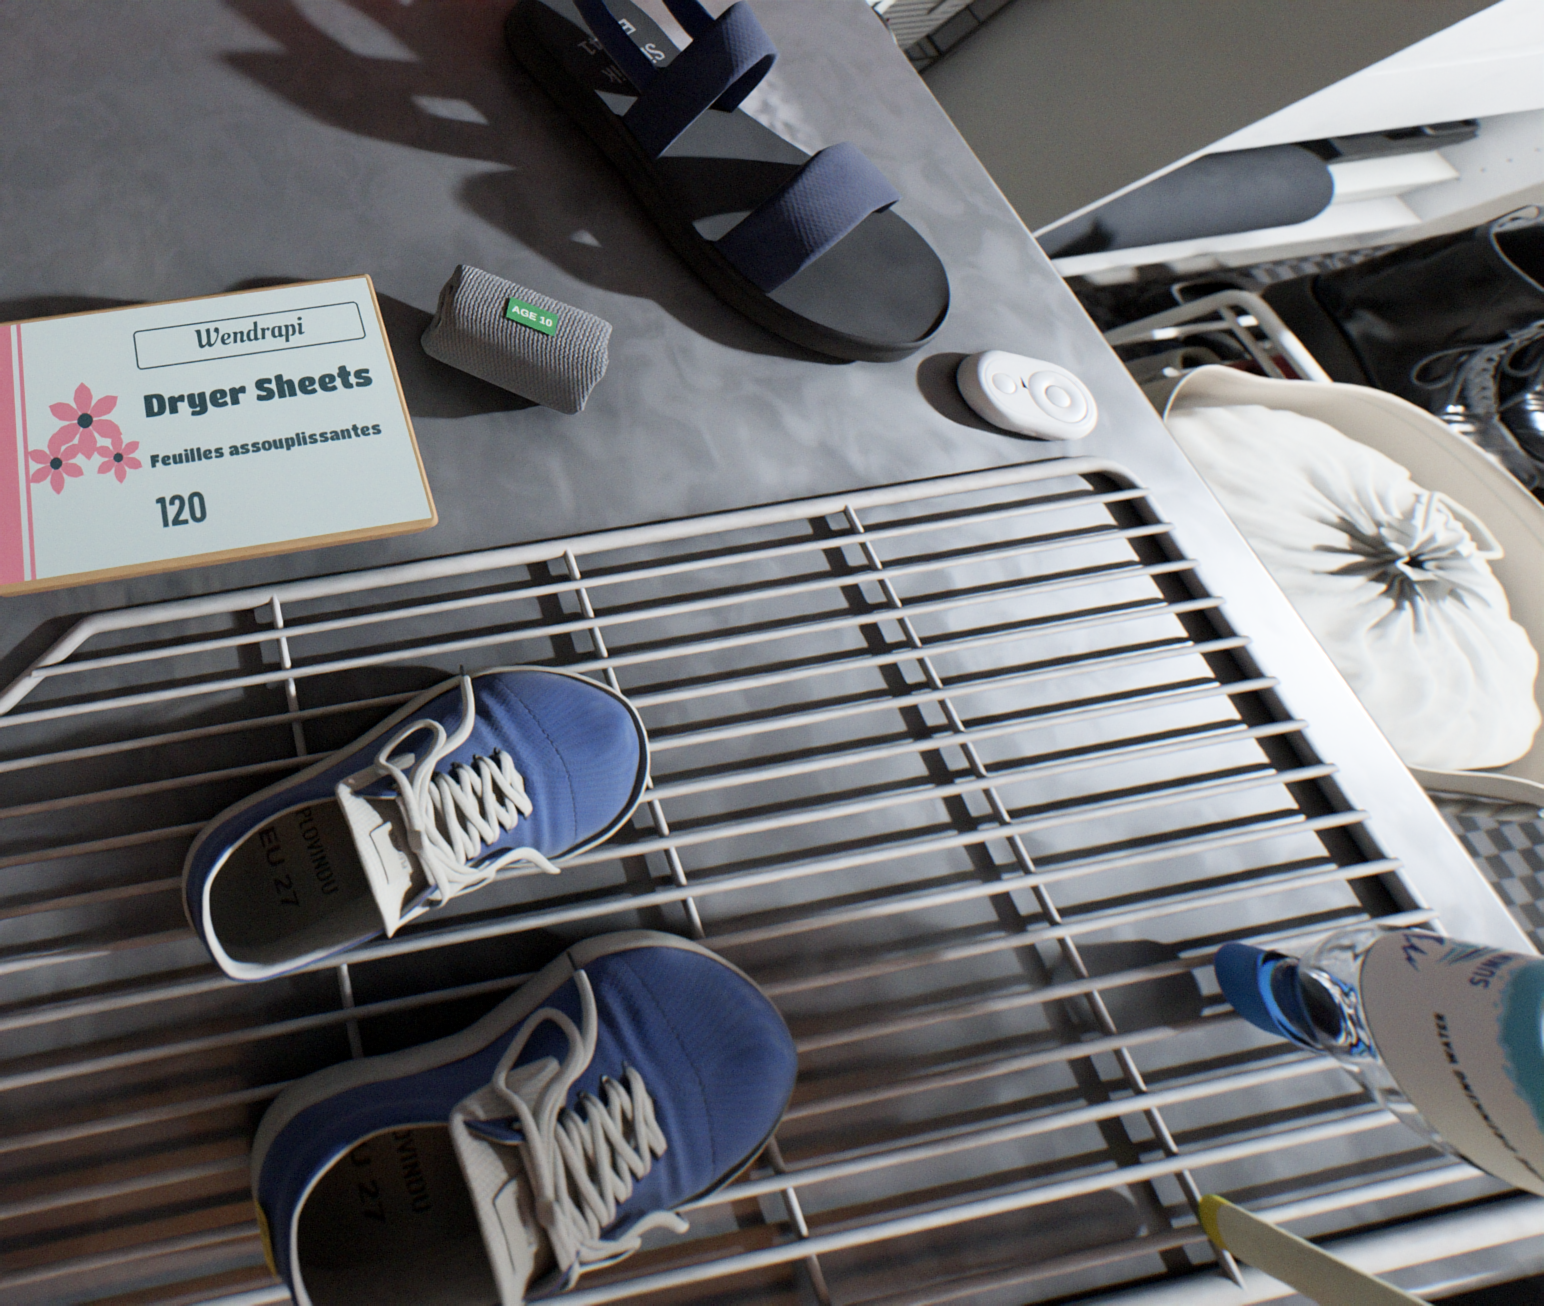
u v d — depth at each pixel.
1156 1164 0.294
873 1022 0.319
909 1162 0.301
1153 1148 0.303
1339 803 0.348
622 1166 0.259
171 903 0.335
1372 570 0.815
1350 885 0.339
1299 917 0.334
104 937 0.329
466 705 0.328
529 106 0.520
